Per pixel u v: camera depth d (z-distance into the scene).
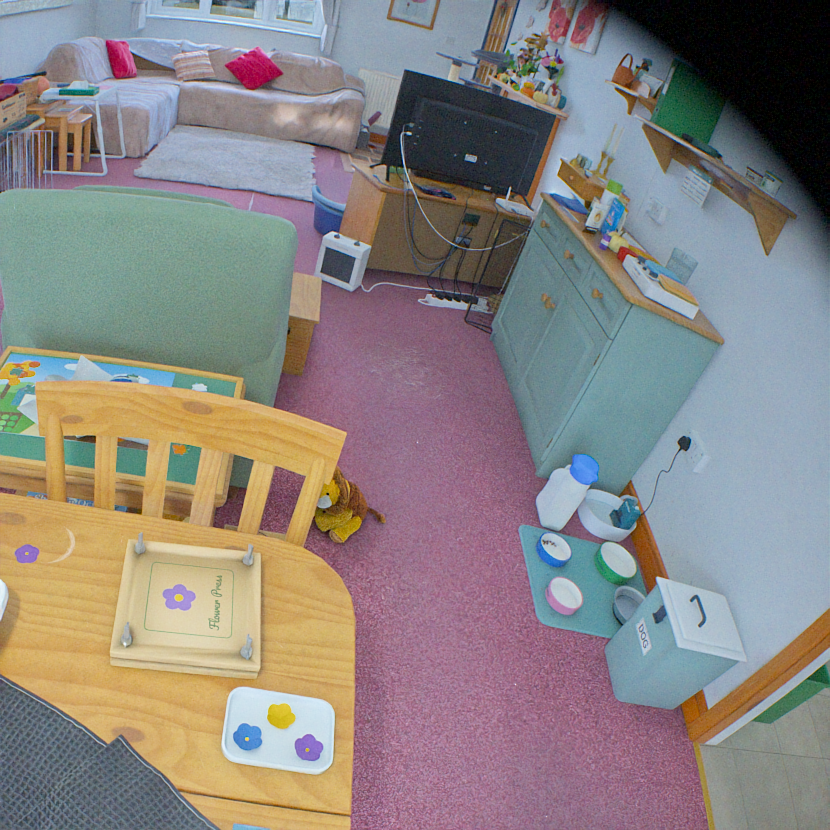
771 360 1.464
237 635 0.798
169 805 0.689
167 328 1.511
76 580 0.855
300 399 2.394
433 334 2.892
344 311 2.886
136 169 3.893
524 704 1.725
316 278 2.498
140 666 0.785
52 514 0.917
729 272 1.631
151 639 0.779
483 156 2.738
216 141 4.501
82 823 0.643
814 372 1.274
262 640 0.837
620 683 1.757
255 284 1.361
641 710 1.764
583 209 2.201
